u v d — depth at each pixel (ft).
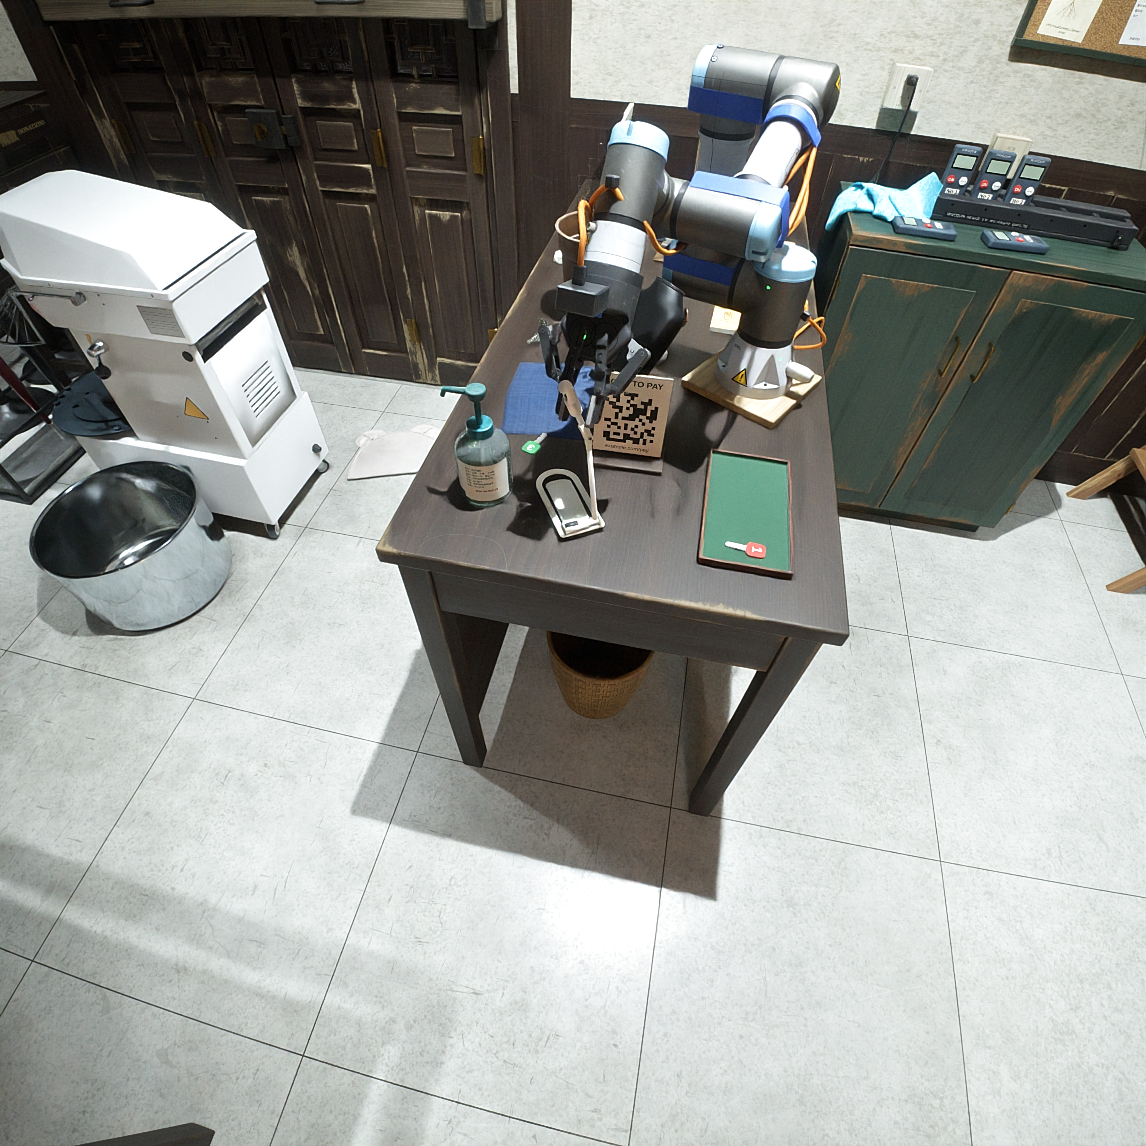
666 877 4.078
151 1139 2.693
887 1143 3.180
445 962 3.728
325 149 5.645
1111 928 3.869
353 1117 3.220
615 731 4.743
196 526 5.007
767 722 3.062
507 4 4.505
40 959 3.621
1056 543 6.132
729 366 3.144
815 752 4.662
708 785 3.866
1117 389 5.765
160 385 4.672
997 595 5.679
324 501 6.262
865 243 4.211
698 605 2.375
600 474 2.839
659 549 2.554
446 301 6.646
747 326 2.979
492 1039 3.480
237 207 6.217
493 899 3.968
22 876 3.923
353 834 4.203
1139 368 5.557
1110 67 3.985
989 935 3.856
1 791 4.280
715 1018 3.568
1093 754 4.669
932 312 4.463
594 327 2.177
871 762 4.616
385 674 5.011
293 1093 3.276
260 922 3.829
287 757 4.539
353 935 3.805
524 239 5.933
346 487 6.399
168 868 4.010
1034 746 4.711
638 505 2.716
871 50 4.263
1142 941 3.814
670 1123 3.243
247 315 5.144
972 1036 3.500
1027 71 4.130
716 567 2.499
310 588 5.550
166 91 5.423
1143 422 5.953
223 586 5.540
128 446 5.278
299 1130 3.171
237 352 4.751
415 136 5.391
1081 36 3.874
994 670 5.153
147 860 4.035
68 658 5.013
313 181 5.858
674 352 3.521
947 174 4.273
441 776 4.484
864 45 4.250
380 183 5.754
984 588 5.729
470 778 4.481
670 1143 3.186
